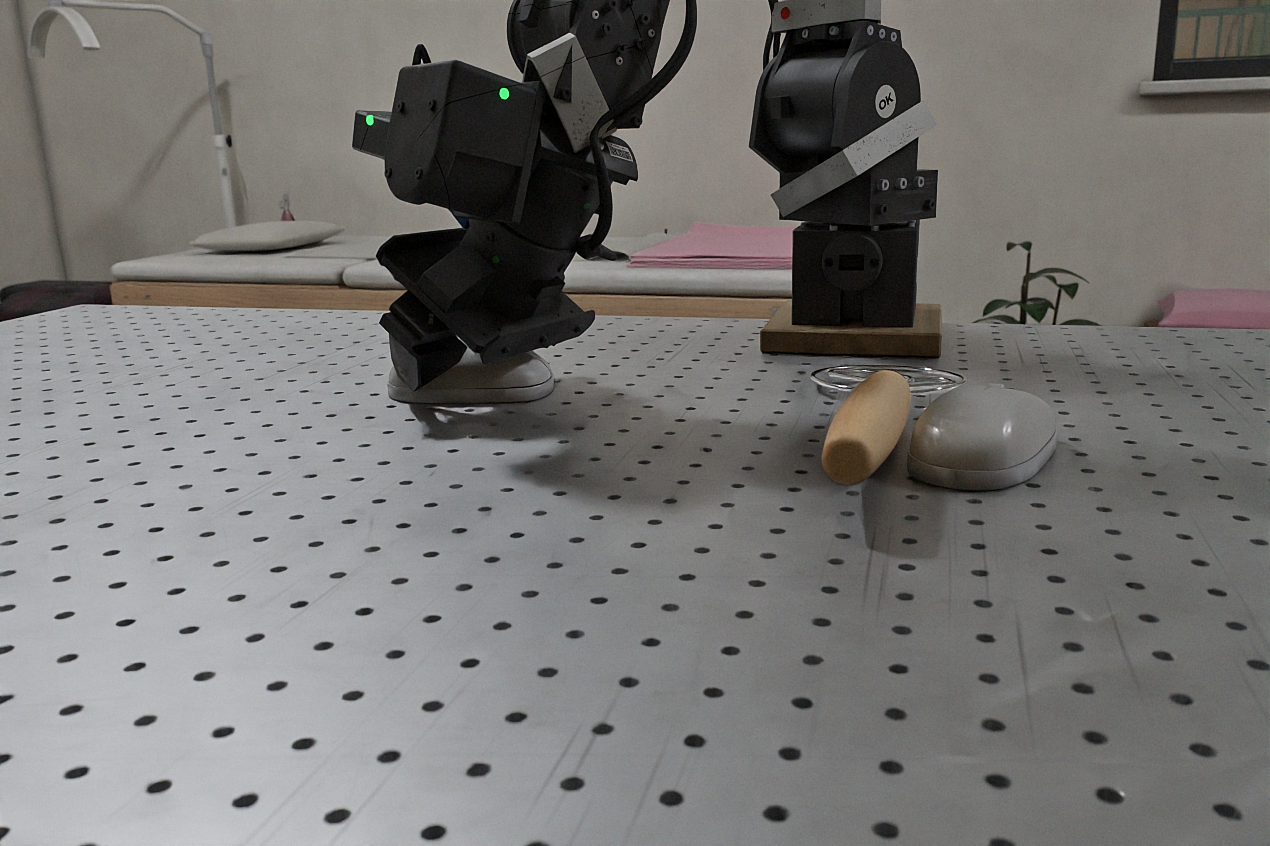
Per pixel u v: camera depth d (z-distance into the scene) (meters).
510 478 0.484
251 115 3.334
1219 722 0.275
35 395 0.671
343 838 0.239
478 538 0.414
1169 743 0.266
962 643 0.320
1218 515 0.415
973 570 0.372
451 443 0.541
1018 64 2.631
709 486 0.466
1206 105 2.532
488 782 0.258
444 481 0.483
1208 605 0.340
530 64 0.546
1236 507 0.423
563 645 0.326
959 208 2.765
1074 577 0.363
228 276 2.565
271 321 0.918
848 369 0.644
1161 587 0.354
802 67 0.694
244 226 2.840
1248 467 0.470
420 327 0.568
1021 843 0.231
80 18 2.760
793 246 0.725
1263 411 0.556
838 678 0.302
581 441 0.538
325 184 3.320
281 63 3.253
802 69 0.693
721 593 0.359
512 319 0.602
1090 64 2.583
